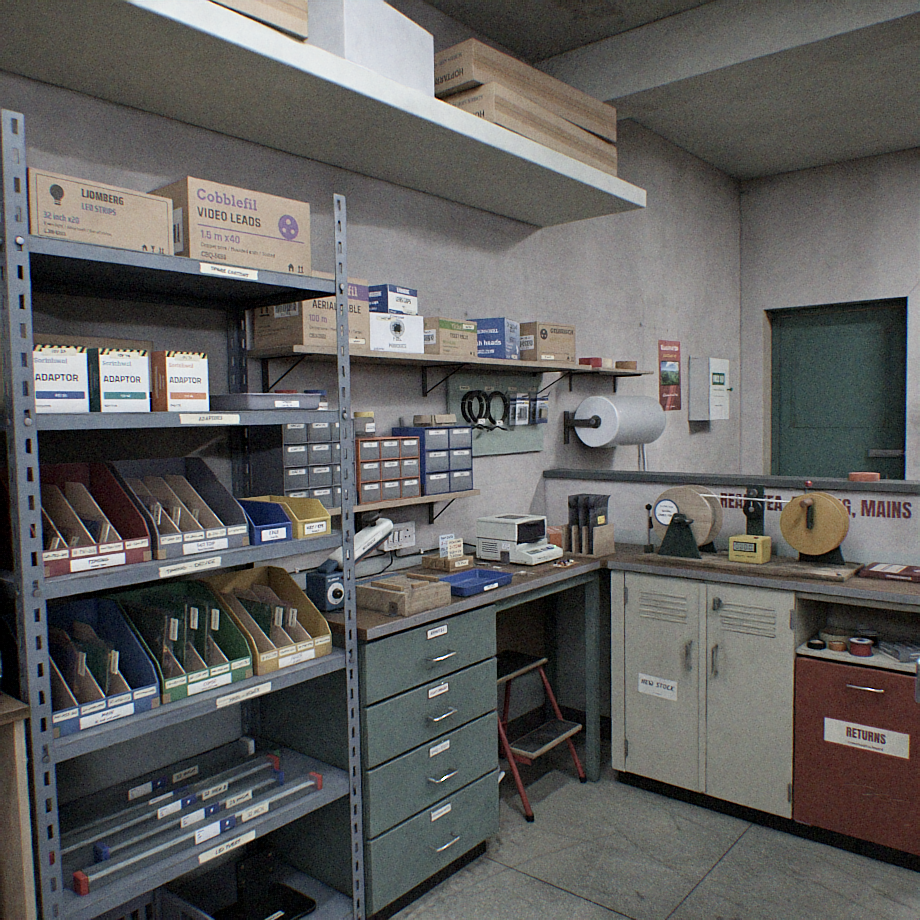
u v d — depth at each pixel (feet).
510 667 9.837
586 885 7.801
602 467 12.994
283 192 8.005
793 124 13.809
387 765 7.037
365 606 7.465
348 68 6.465
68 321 6.409
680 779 9.297
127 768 6.880
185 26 5.374
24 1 4.985
